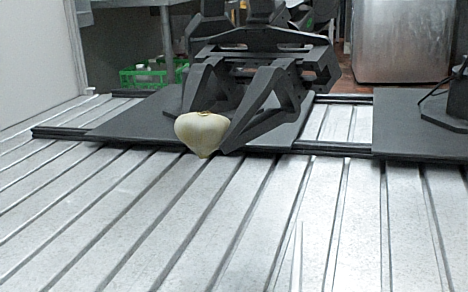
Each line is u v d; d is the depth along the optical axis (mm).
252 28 406
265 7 404
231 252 513
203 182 660
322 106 982
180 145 795
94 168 731
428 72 3727
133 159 758
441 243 490
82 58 1167
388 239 512
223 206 590
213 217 565
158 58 2766
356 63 3931
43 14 1047
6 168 757
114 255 499
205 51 456
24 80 1001
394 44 3685
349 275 445
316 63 357
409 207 561
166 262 482
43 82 1060
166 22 2181
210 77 431
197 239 520
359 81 3885
